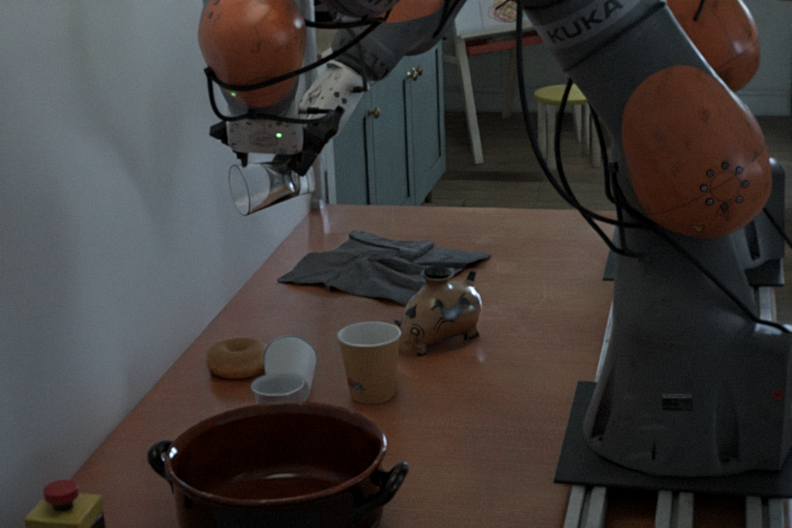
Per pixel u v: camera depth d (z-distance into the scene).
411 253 2.564
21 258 1.708
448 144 6.061
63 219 1.814
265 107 1.811
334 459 1.802
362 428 1.747
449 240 2.696
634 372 1.711
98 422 1.937
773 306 2.314
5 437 1.683
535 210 2.847
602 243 2.642
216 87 2.347
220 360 2.120
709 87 1.567
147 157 2.073
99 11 1.898
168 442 1.743
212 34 1.697
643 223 1.679
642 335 1.695
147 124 2.069
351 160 4.060
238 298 2.454
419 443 1.911
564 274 2.496
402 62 4.574
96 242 1.912
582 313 2.321
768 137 5.944
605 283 2.446
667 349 1.681
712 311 1.671
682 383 1.684
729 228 1.600
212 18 1.704
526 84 6.500
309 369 2.040
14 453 1.706
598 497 1.671
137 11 2.021
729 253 1.726
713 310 1.672
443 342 2.233
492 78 6.528
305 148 1.996
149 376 2.107
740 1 2.232
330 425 1.788
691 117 1.554
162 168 2.130
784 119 6.211
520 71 1.473
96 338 1.922
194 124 2.254
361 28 2.103
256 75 1.714
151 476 1.855
